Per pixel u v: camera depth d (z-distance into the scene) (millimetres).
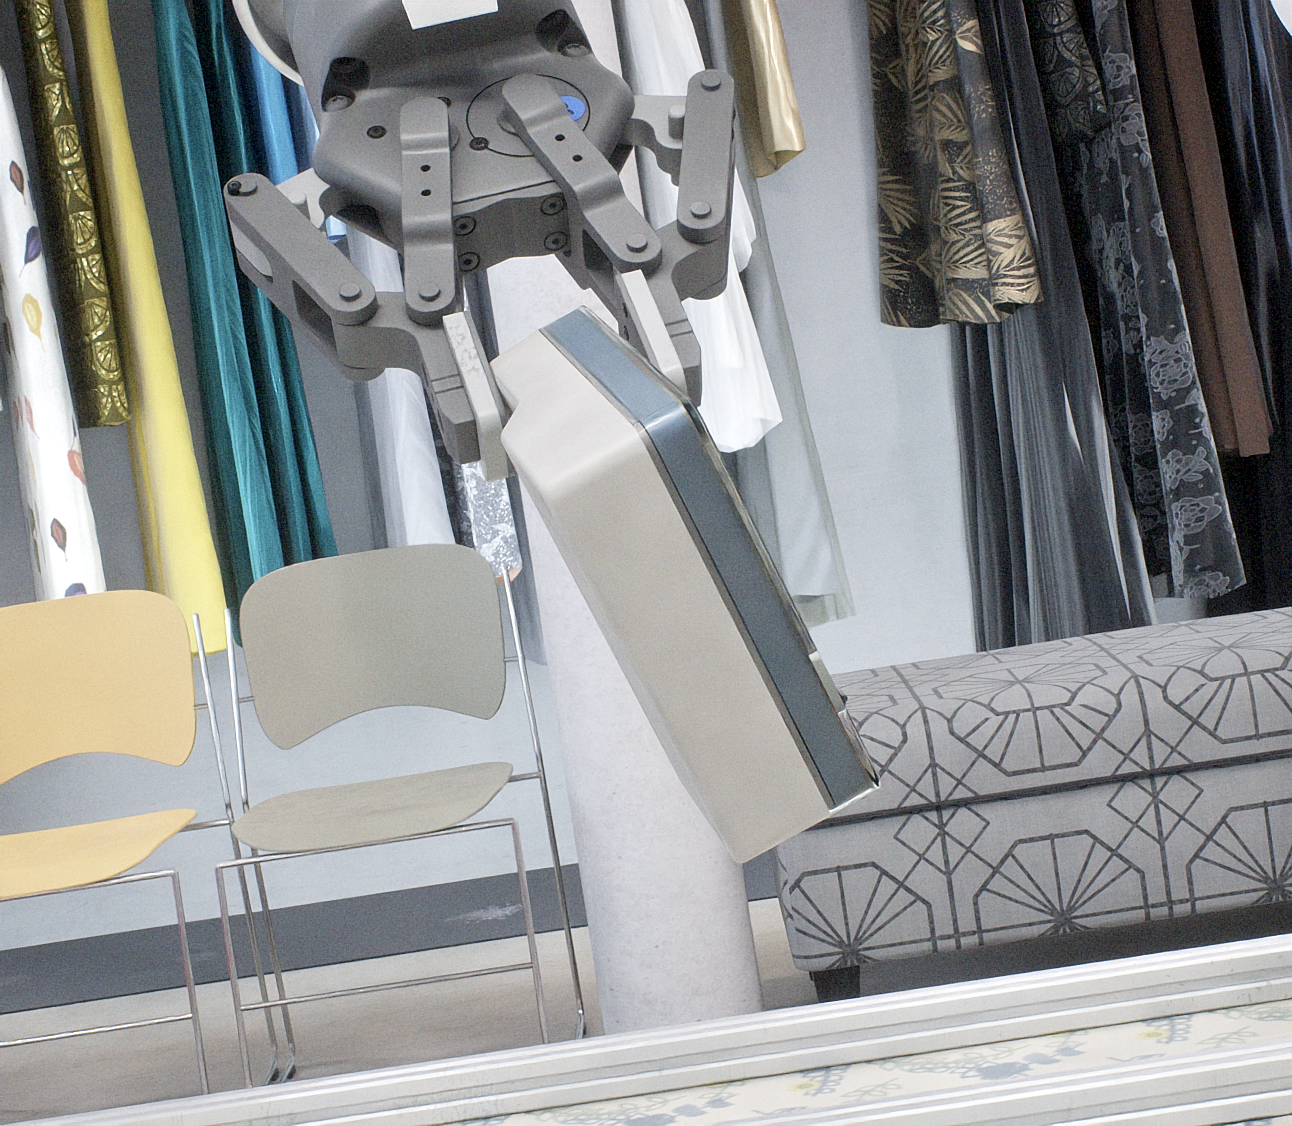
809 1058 998
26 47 5238
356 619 4222
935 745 3759
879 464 5514
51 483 4964
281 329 5007
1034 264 4917
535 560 3813
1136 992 999
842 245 5475
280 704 4194
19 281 4995
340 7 673
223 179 5156
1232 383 4983
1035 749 3758
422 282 630
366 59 672
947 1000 996
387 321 629
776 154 5017
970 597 5538
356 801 3977
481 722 5558
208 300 5181
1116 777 3761
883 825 3779
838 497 5519
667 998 3789
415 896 5476
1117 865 3782
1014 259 4892
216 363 5199
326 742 5561
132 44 5437
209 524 5522
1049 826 3778
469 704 4190
